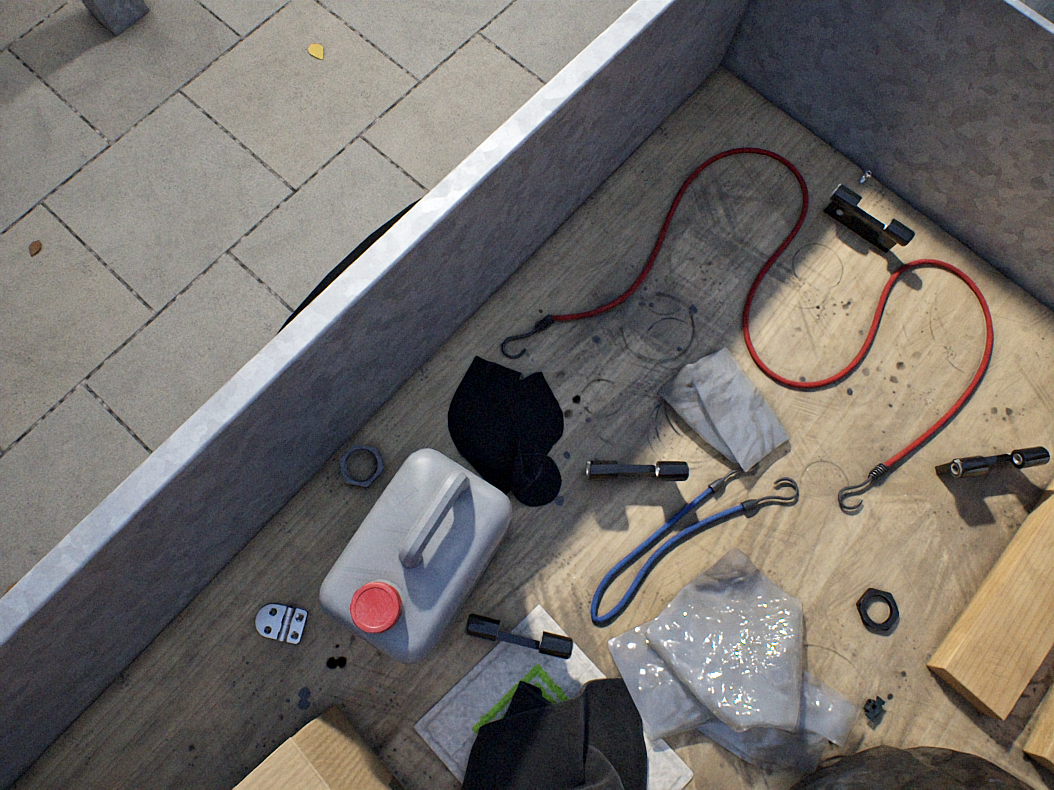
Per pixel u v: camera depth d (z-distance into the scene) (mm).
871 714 839
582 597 875
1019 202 923
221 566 858
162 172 1571
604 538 896
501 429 923
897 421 954
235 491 729
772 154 1053
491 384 935
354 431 913
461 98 1655
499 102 1656
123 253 1514
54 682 690
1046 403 970
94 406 1420
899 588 893
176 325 1474
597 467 856
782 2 948
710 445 935
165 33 1675
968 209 986
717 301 992
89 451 1394
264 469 752
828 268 1013
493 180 685
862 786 735
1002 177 914
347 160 1597
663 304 987
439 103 1649
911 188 1028
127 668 831
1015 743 847
